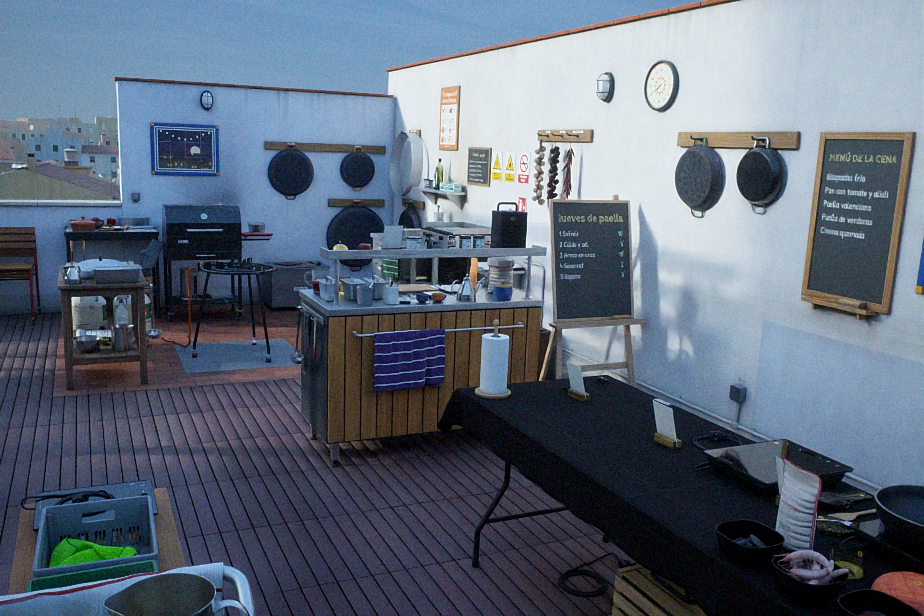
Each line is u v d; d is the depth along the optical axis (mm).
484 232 7013
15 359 6437
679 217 4951
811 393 4101
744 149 4437
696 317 4855
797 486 2119
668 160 5018
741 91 4435
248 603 1377
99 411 5296
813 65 3989
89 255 8261
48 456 4516
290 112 8805
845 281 3869
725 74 4538
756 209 4380
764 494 2462
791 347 4205
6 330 7373
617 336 5592
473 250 4573
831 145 3903
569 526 3929
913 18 3494
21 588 2266
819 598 1839
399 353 4440
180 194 8507
